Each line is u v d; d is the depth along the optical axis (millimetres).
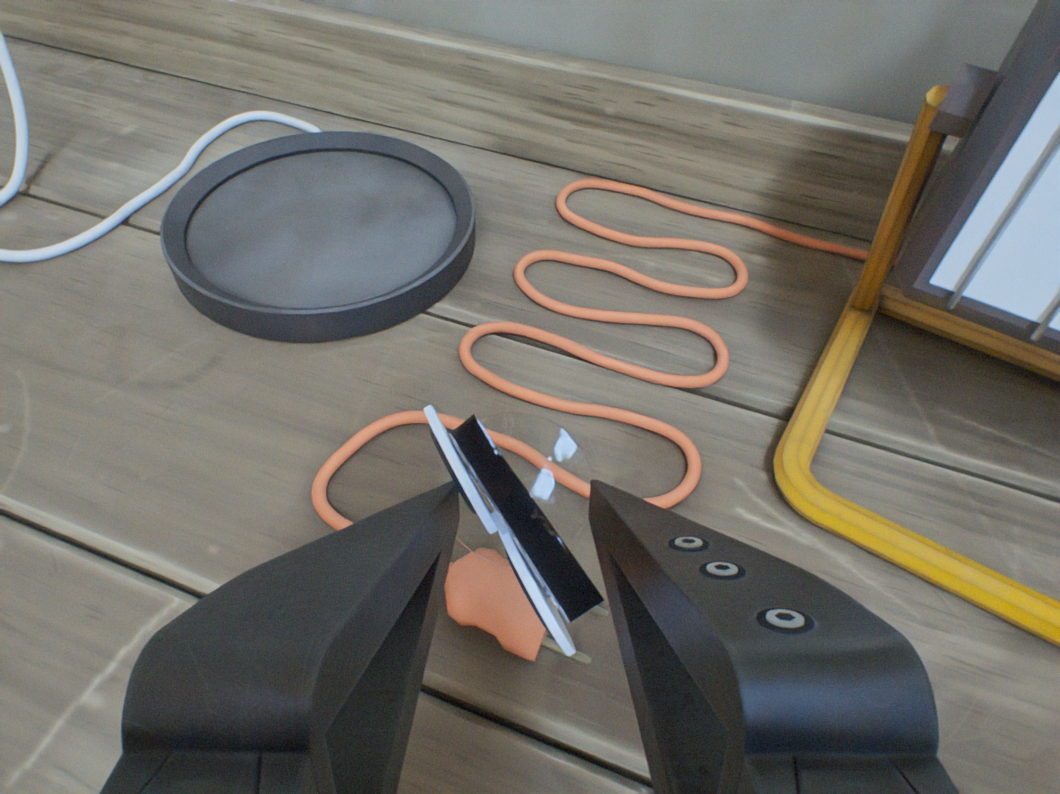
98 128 490
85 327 363
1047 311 232
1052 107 206
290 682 68
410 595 106
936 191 250
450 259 374
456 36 448
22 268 391
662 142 437
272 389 340
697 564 93
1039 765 242
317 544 101
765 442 330
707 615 77
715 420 338
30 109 504
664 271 410
